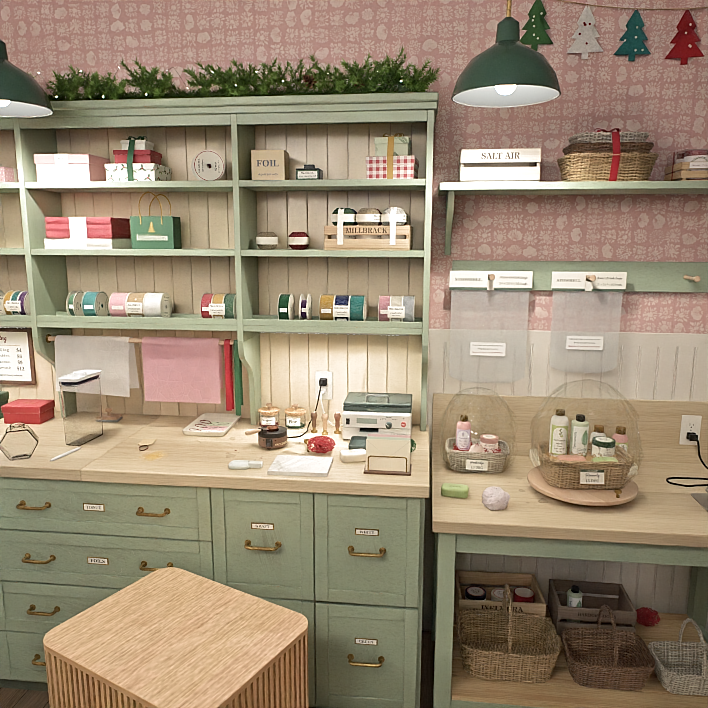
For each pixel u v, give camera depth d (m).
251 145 2.365
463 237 2.402
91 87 2.237
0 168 2.363
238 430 2.459
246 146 2.301
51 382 2.695
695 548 1.891
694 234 2.303
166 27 2.394
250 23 2.355
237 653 1.607
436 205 2.393
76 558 2.137
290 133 2.395
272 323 2.295
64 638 1.666
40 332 2.428
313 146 2.393
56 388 2.489
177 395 2.438
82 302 2.391
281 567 2.053
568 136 2.295
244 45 2.372
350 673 2.092
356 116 2.131
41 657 2.225
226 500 2.033
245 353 2.351
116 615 1.767
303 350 2.539
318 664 2.093
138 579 2.116
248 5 2.345
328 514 2.000
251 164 2.271
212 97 2.149
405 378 2.510
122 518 2.090
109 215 2.535
